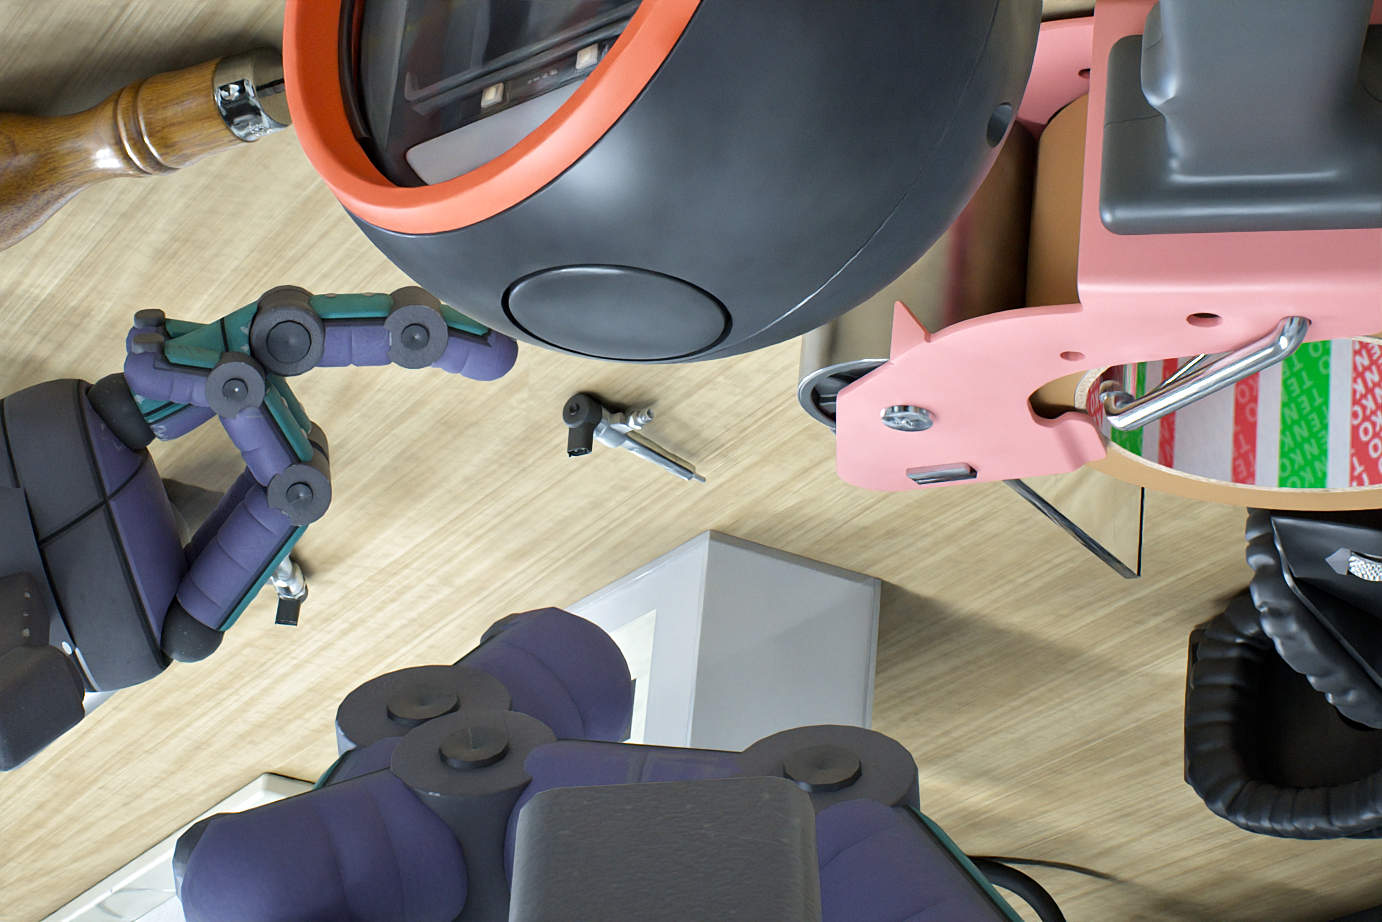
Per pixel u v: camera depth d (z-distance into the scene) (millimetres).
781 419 854
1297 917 1186
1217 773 903
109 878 1293
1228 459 714
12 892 1334
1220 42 581
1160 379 715
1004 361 659
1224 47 582
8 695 591
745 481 892
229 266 808
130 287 824
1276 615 783
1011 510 891
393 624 1018
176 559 651
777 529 920
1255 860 1134
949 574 936
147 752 1156
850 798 218
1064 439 691
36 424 640
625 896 165
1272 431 717
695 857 168
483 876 225
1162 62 601
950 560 927
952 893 207
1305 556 771
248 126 705
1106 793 1089
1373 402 712
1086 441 694
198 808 1208
